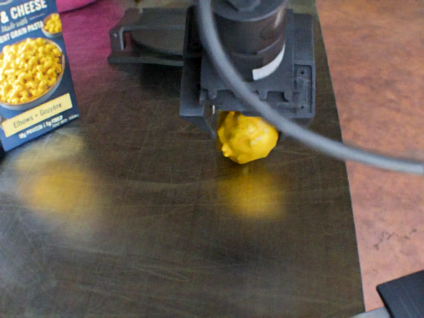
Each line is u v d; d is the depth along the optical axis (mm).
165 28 668
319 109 573
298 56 408
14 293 382
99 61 692
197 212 450
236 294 379
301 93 395
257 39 308
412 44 2591
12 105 509
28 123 535
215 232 430
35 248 421
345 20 2846
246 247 416
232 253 411
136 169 501
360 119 2027
